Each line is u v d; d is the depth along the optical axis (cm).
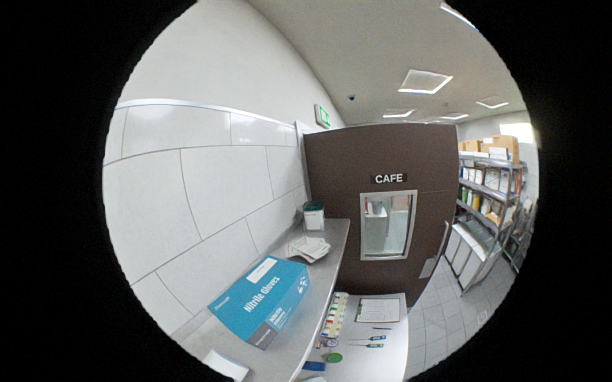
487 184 75.2
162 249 9.8
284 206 54.3
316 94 110.7
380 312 57.0
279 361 6.0
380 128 61.3
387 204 242.1
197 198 20.6
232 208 30.0
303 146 73.7
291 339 12.1
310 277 30.3
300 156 70.1
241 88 31.8
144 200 8.2
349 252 80.9
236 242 29.2
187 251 15.4
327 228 56.7
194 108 18.1
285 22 37.8
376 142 63.5
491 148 58.5
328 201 78.1
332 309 64.1
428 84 106.3
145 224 7.5
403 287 73.3
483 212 77.2
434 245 61.3
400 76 105.0
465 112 156.5
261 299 16.6
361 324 51.1
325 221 63.6
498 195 49.0
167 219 12.8
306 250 39.1
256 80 37.8
